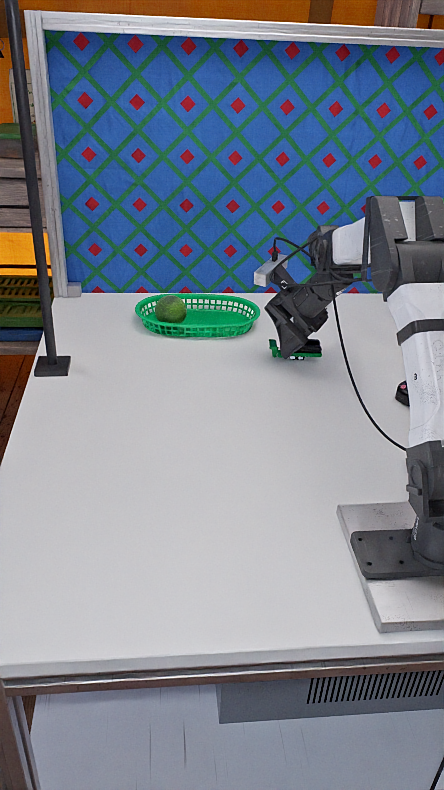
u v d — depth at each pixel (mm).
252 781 1011
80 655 667
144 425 1029
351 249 945
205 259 1458
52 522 832
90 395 1098
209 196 1382
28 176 978
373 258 815
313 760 1044
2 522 828
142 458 955
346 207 1424
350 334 1347
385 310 1461
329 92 1292
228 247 1447
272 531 836
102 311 1391
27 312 2245
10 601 722
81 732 1066
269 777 1018
